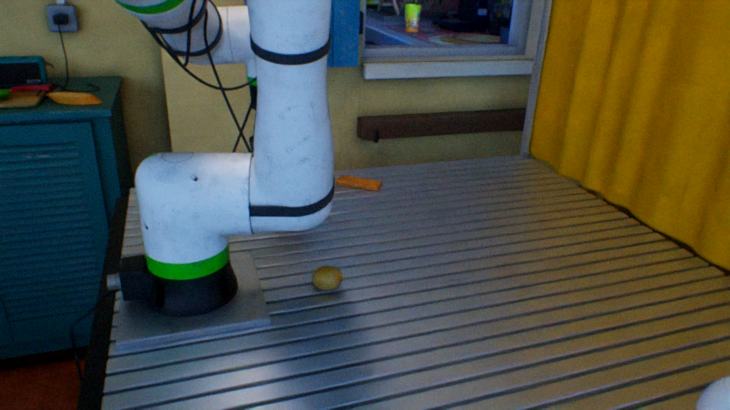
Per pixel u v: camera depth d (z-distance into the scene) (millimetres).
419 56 1968
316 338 895
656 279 1094
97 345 851
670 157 1234
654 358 874
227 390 781
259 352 849
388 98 1913
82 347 1846
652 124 1294
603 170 1467
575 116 1524
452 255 1148
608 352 883
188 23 746
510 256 1154
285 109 739
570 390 801
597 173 1484
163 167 840
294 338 883
